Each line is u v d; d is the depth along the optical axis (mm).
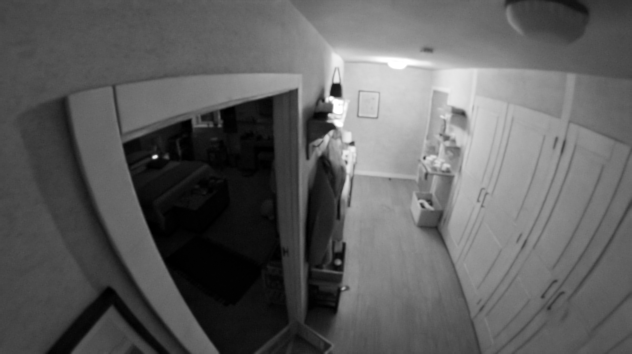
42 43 89
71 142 149
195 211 2805
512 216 1442
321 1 732
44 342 83
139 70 226
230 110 4799
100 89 167
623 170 408
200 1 301
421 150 4456
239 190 4236
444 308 1861
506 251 1431
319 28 1229
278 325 1817
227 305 1974
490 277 1575
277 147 1107
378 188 4370
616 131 442
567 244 766
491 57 1237
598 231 537
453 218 2661
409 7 688
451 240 2611
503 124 1647
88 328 131
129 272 220
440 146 3376
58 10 91
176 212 2915
